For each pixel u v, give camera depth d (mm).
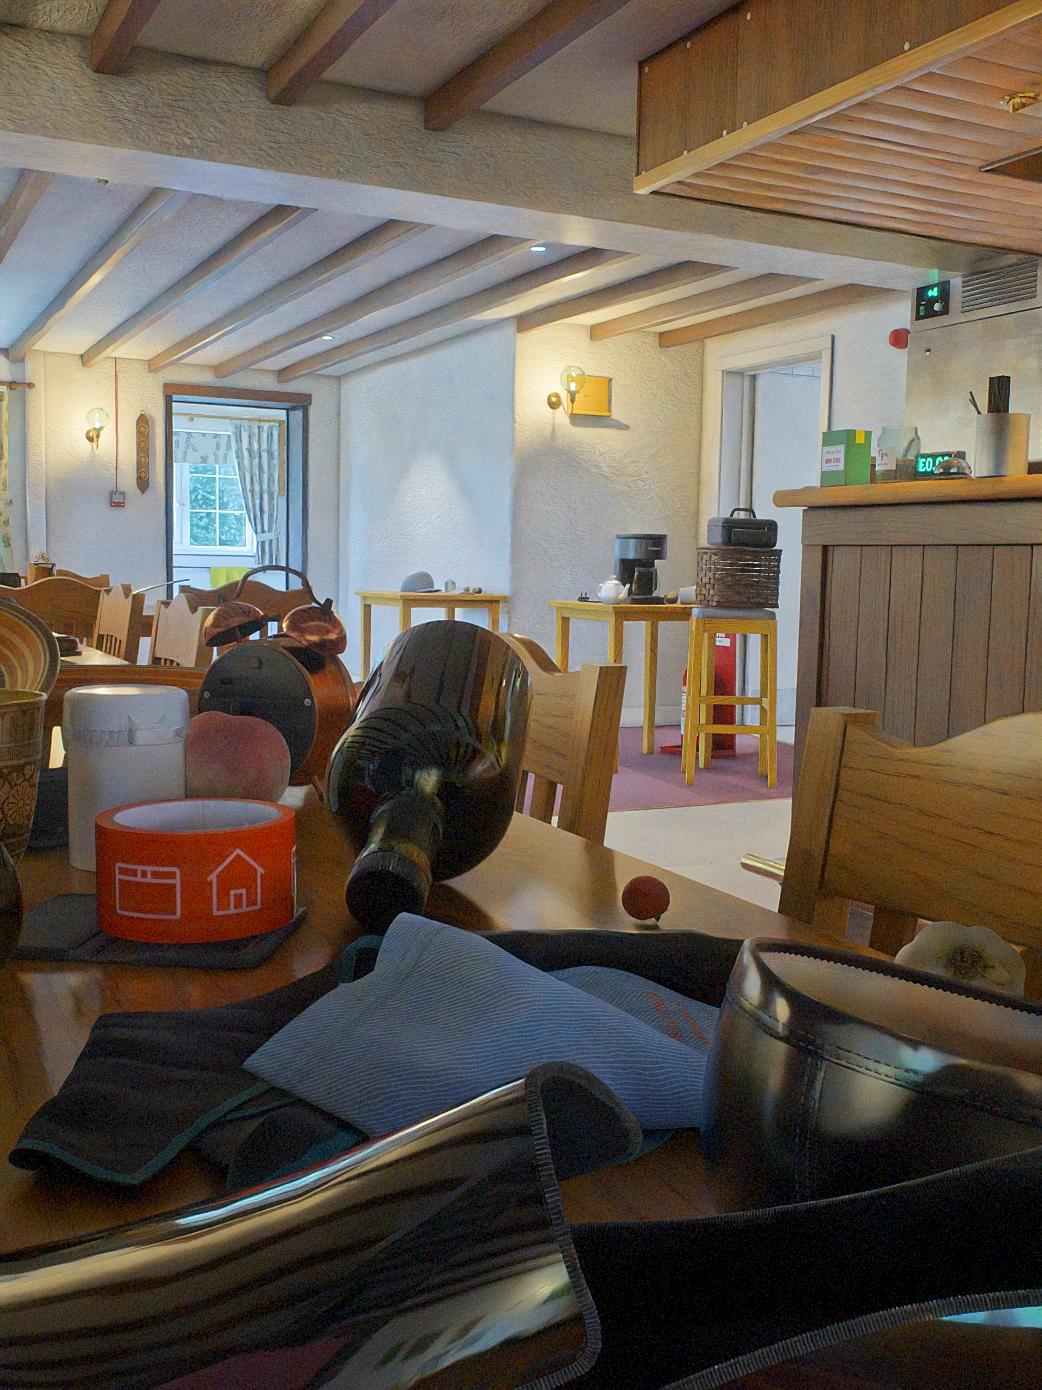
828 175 3399
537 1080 221
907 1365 196
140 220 5073
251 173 3729
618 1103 248
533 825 944
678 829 4810
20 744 649
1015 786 642
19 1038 510
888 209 3709
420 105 3856
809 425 7876
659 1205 388
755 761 6539
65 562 9042
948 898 672
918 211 3723
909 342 5086
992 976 524
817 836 758
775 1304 261
